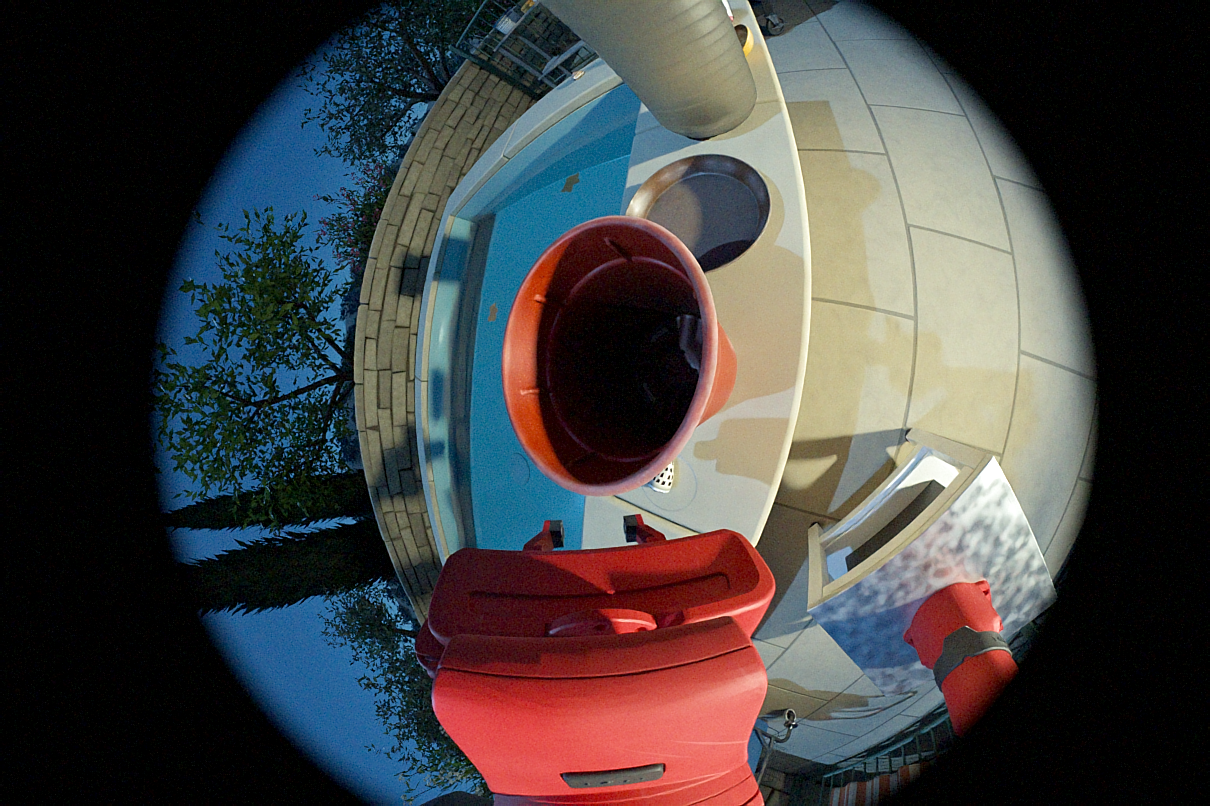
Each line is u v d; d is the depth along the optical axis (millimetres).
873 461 474
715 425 251
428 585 1721
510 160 604
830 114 323
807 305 187
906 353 400
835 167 400
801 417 603
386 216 988
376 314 1194
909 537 210
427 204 1202
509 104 1207
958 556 132
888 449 447
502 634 79
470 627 78
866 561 268
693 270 94
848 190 402
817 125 373
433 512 1220
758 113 158
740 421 235
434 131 909
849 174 380
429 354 1091
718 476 251
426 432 1148
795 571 596
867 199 373
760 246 204
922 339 362
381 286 1162
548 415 202
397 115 1879
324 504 2542
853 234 436
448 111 880
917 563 183
